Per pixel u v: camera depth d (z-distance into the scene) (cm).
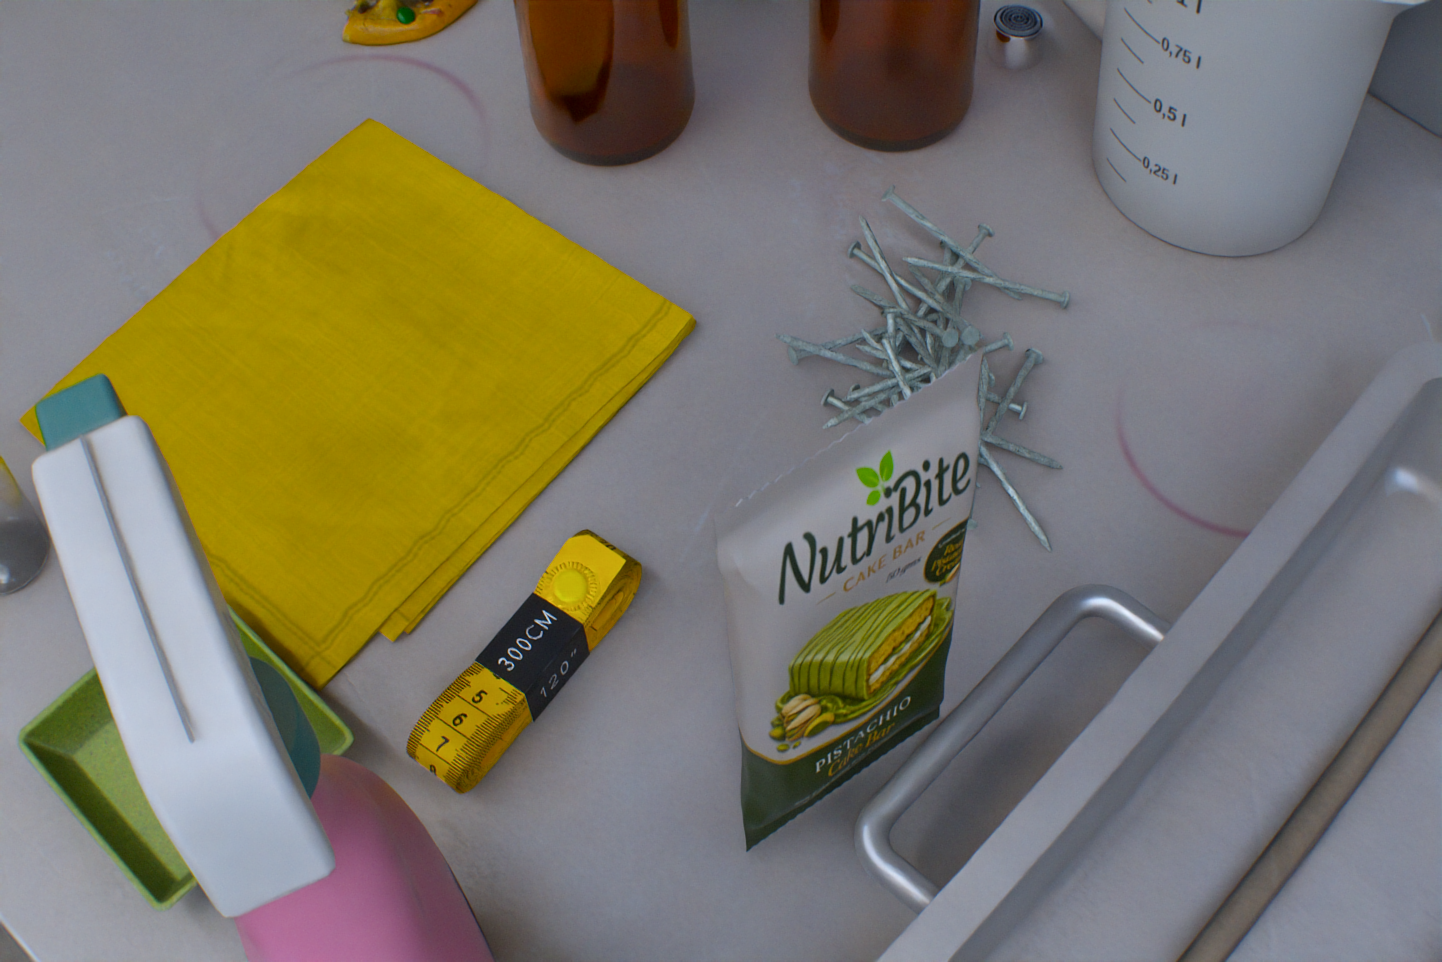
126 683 28.3
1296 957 51.4
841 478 41.0
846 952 52.6
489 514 61.1
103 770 56.0
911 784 49.7
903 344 64.7
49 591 60.5
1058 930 52.4
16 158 72.6
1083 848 53.3
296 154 71.6
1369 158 69.7
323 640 58.8
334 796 36.2
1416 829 53.4
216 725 28.0
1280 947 51.6
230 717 28.1
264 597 59.8
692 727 56.9
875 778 55.7
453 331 65.6
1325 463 54.5
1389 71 69.9
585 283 66.3
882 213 68.6
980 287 66.4
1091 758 49.3
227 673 28.5
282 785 28.6
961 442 42.6
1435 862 52.8
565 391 63.9
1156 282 66.3
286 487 62.0
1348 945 51.5
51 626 59.7
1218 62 58.2
